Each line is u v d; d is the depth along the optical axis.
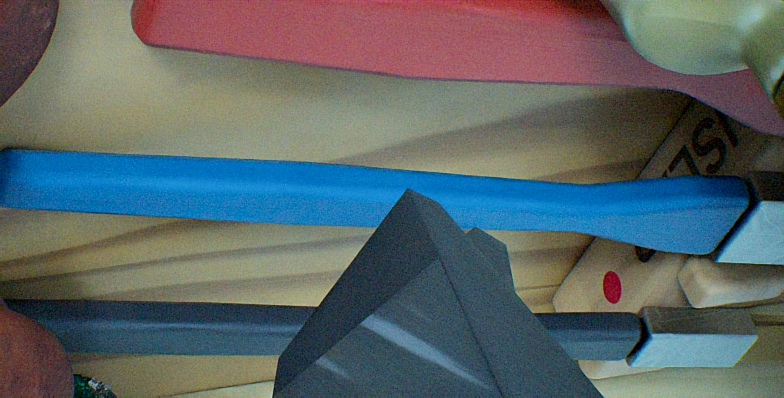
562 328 0.422
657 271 0.426
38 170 0.346
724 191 0.389
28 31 0.307
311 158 0.384
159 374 0.438
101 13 0.326
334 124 0.377
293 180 0.361
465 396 0.063
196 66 0.347
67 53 0.332
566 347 0.424
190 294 0.413
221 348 0.400
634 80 0.349
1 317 0.255
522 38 0.335
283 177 0.361
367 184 0.366
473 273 0.074
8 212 0.366
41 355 0.259
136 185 0.351
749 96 0.358
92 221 0.378
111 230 0.383
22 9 0.302
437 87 0.378
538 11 0.332
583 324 0.424
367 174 0.368
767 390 0.495
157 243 0.392
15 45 0.308
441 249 0.075
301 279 0.423
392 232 0.079
